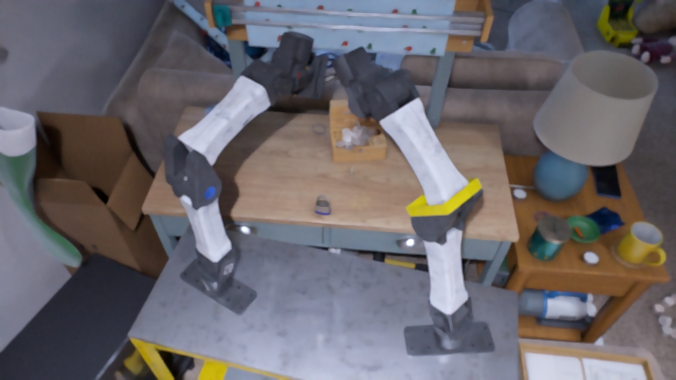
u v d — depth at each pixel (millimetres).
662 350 1890
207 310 1206
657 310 1965
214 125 922
